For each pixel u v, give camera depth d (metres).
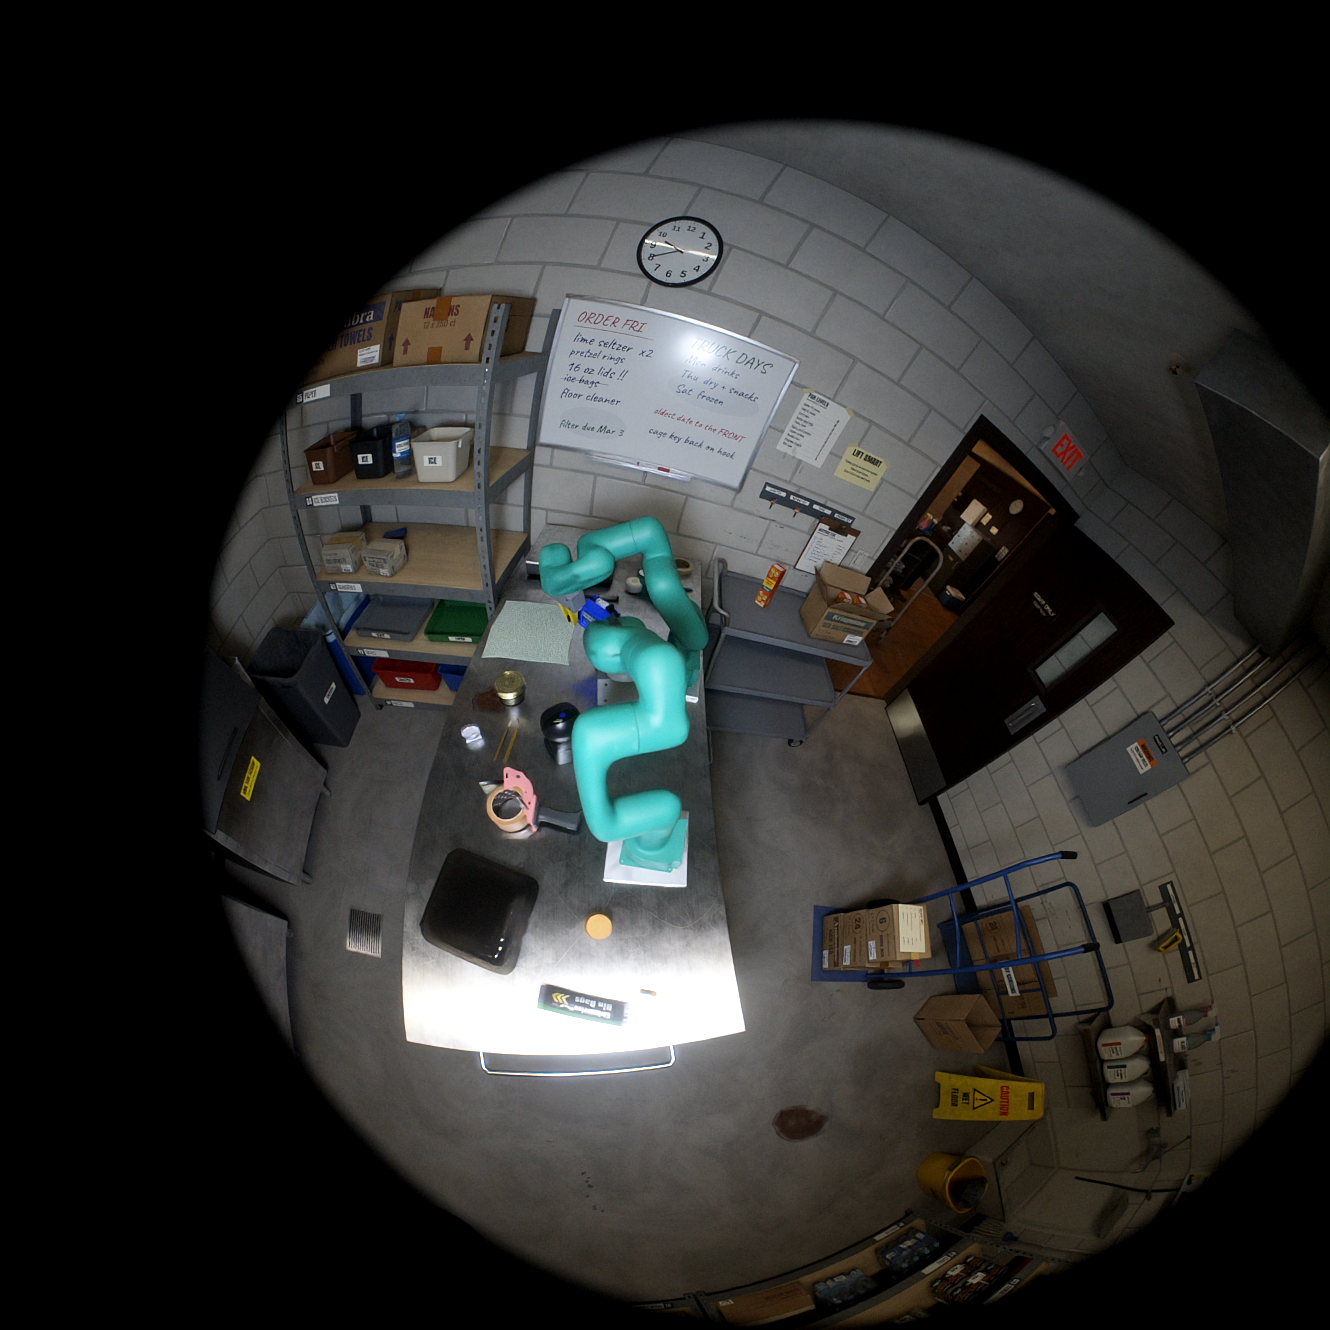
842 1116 1.157
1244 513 0.433
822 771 2.393
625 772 0.887
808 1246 0.594
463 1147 0.397
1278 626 0.600
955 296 0.731
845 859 2.075
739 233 0.493
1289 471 0.188
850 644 1.798
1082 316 0.512
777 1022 1.369
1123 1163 0.624
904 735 2.859
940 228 0.435
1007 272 0.518
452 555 0.961
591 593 1.174
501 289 0.390
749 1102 1.080
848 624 1.668
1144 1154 0.566
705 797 0.957
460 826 0.600
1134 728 1.382
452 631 1.170
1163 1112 0.659
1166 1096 0.634
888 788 2.586
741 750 2.192
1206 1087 0.544
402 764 1.144
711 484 1.316
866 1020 1.529
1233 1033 0.588
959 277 0.656
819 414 1.142
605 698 0.665
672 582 0.723
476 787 0.664
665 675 0.463
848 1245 0.621
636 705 0.478
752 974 1.467
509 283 0.386
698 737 1.057
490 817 0.611
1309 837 0.585
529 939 0.560
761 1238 0.592
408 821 1.052
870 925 1.431
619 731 0.448
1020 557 2.056
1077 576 1.660
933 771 2.536
